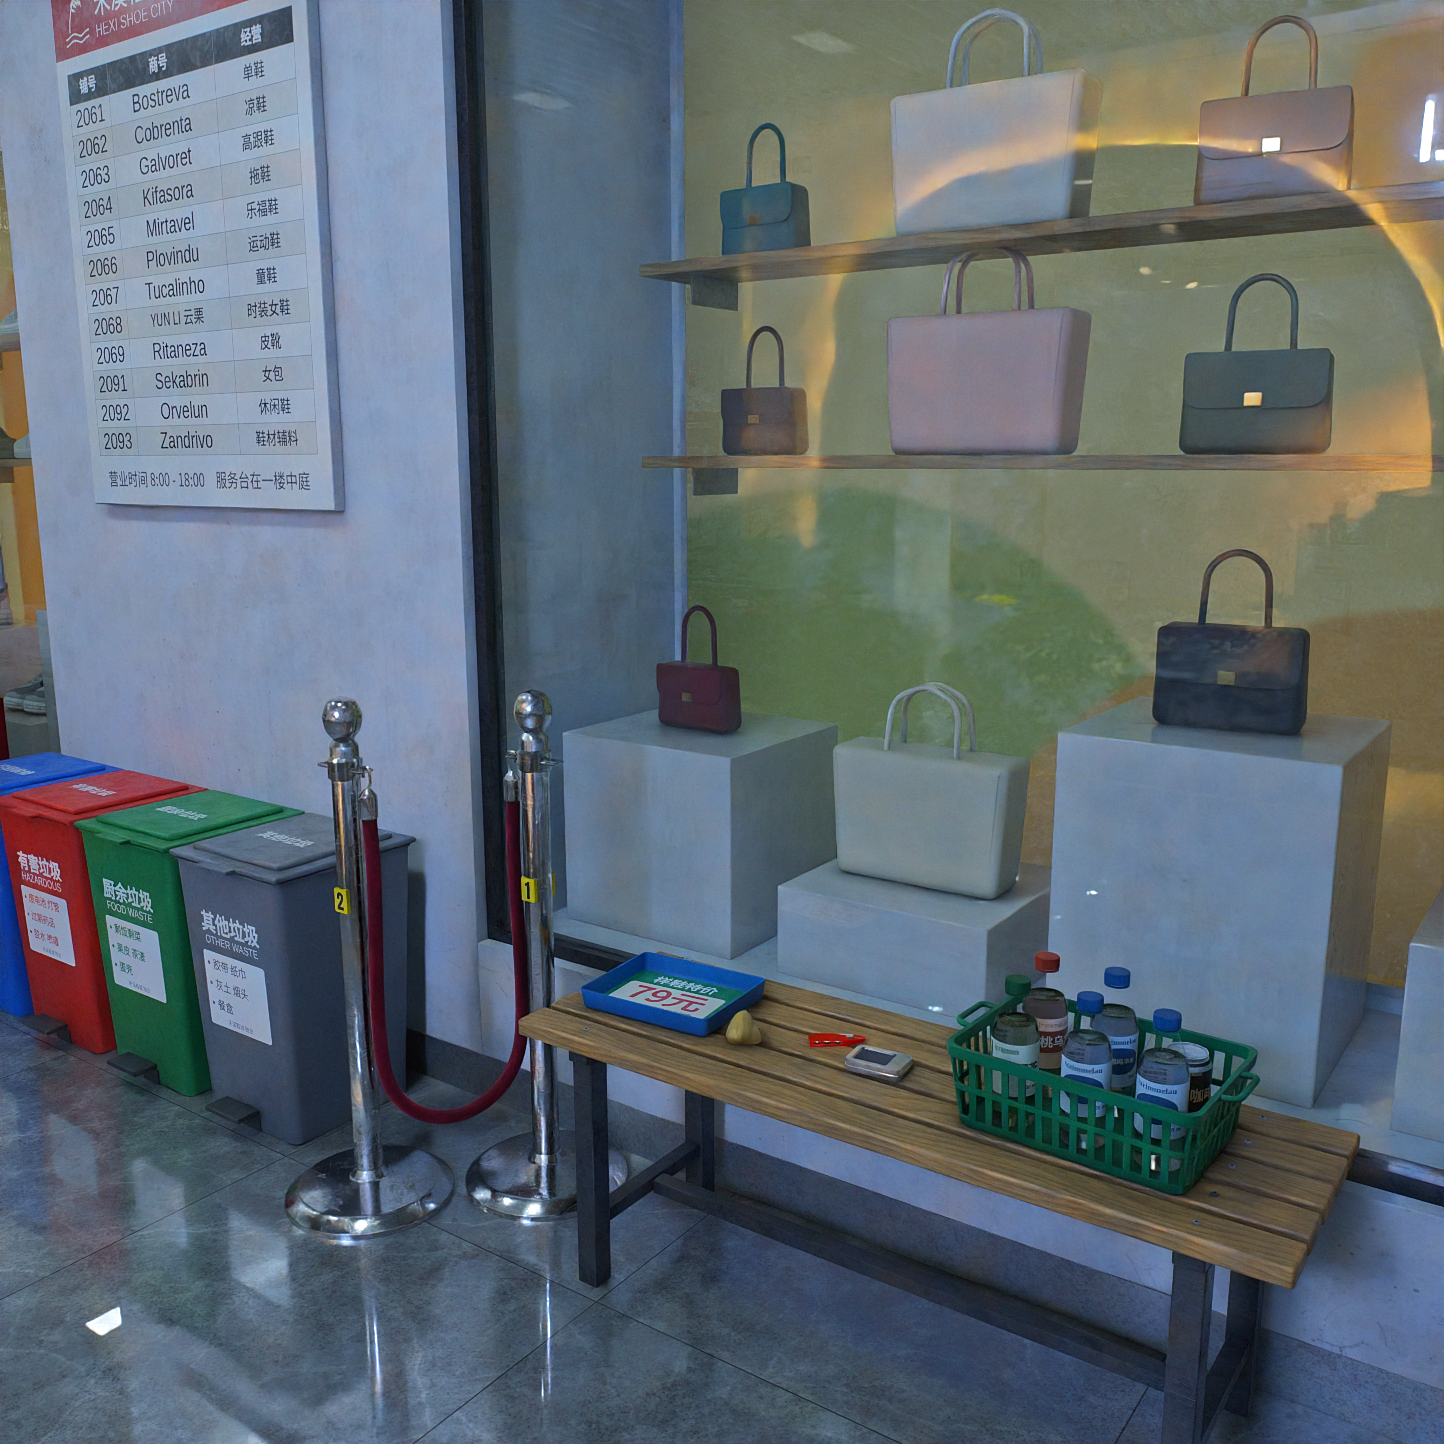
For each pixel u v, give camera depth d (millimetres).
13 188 3378
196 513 3147
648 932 2825
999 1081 1809
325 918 2643
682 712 2888
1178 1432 1644
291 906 2570
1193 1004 2163
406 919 2825
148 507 3257
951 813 2516
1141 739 2162
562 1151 2552
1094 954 2248
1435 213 2111
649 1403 1947
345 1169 2509
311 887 2603
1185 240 2382
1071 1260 2119
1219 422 2269
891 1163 2291
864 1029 2146
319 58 2656
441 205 2537
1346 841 2061
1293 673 2145
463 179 2534
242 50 2748
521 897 2480
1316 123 2120
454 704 2738
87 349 3247
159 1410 1934
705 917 2728
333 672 2947
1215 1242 1561
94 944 3032
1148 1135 1656
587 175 2829
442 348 2596
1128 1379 1992
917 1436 1878
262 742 3140
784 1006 2237
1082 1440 1868
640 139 2954
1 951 3267
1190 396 2280
